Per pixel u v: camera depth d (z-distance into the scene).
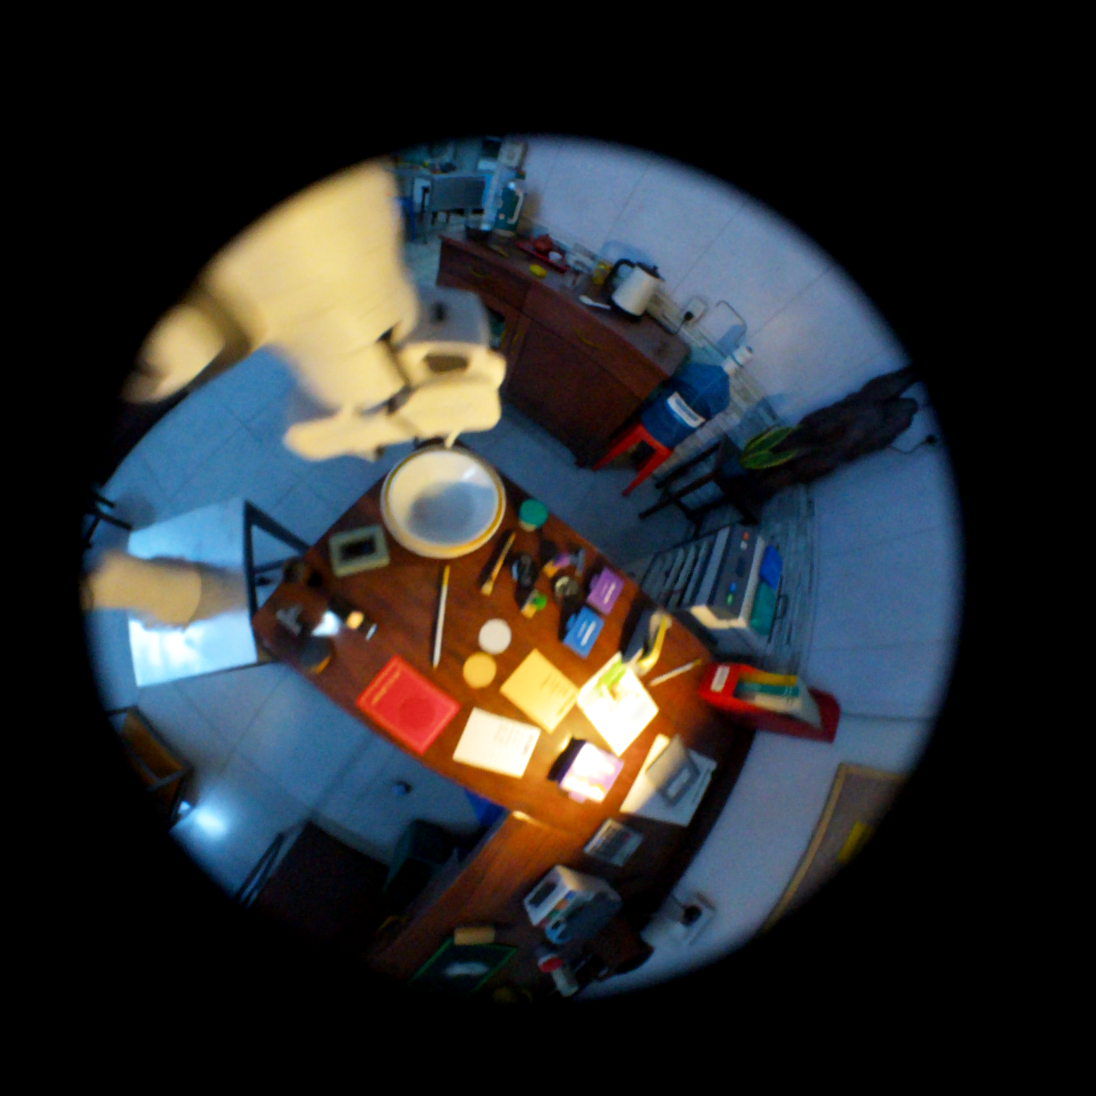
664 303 0.933
